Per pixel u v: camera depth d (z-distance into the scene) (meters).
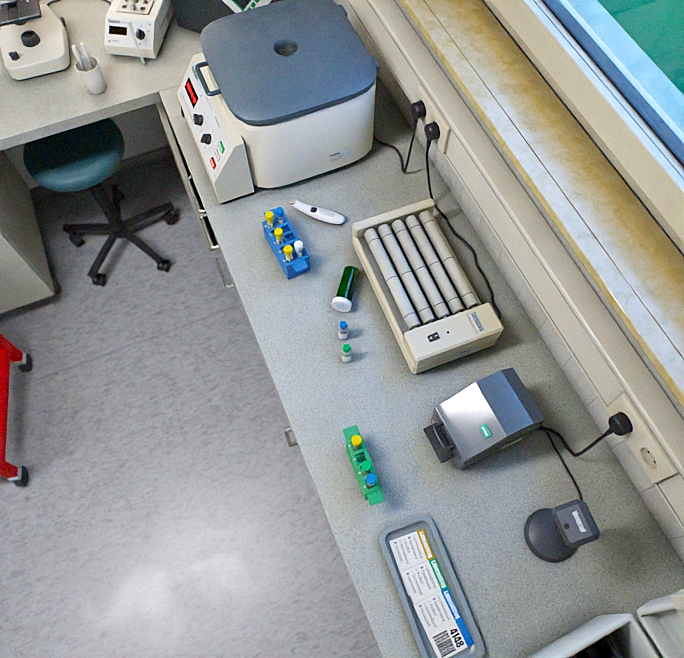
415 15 1.373
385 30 1.502
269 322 1.453
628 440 1.113
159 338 2.432
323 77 1.423
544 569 1.208
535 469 1.294
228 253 1.539
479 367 1.397
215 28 1.498
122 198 2.693
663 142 1.051
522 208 1.241
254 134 1.426
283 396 1.372
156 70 1.823
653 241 1.102
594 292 1.155
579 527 1.052
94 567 2.063
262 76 1.423
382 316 1.457
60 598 2.022
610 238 1.106
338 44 1.472
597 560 1.215
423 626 1.161
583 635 1.062
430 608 1.174
